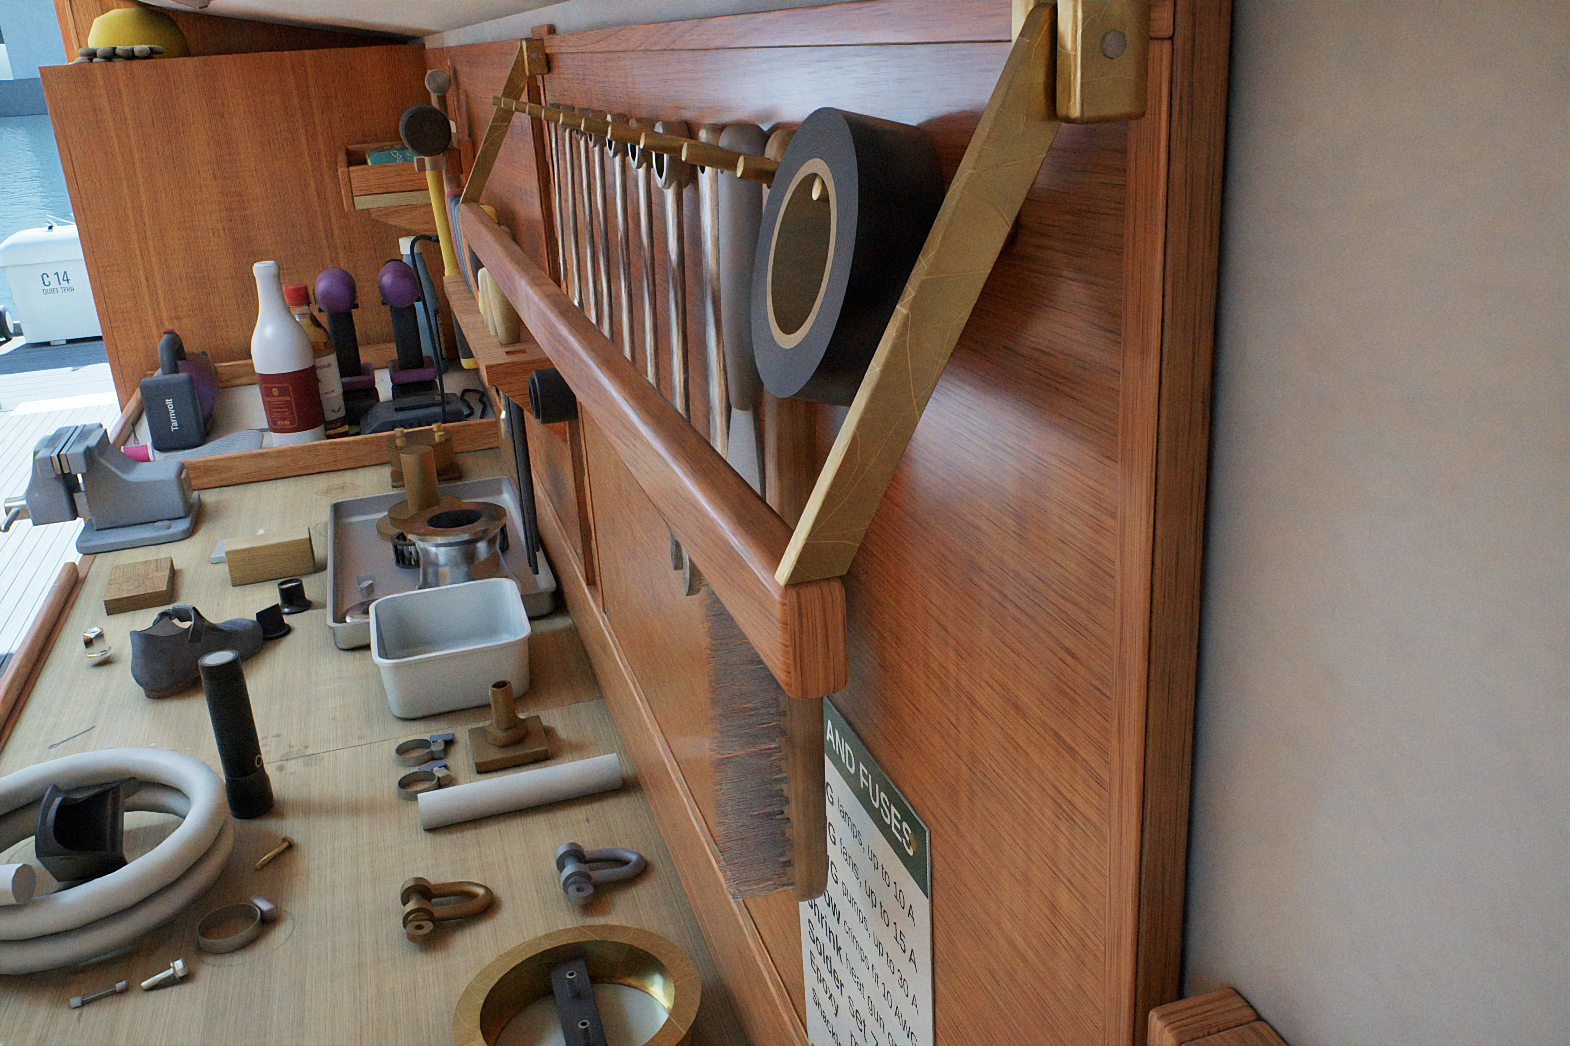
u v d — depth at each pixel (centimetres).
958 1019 41.3
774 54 43.6
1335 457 22.6
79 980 85.1
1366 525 22.1
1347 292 21.7
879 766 44.7
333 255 241.0
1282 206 22.9
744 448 48.7
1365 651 22.6
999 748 34.8
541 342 57.4
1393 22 19.8
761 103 45.8
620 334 80.4
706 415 61.6
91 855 86.6
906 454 37.9
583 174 79.1
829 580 25.7
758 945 68.7
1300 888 25.5
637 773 103.5
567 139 83.7
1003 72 24.0
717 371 53.3
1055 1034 34.3
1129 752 27.8
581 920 88.0
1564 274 17.7
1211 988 29.2
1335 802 24.0
